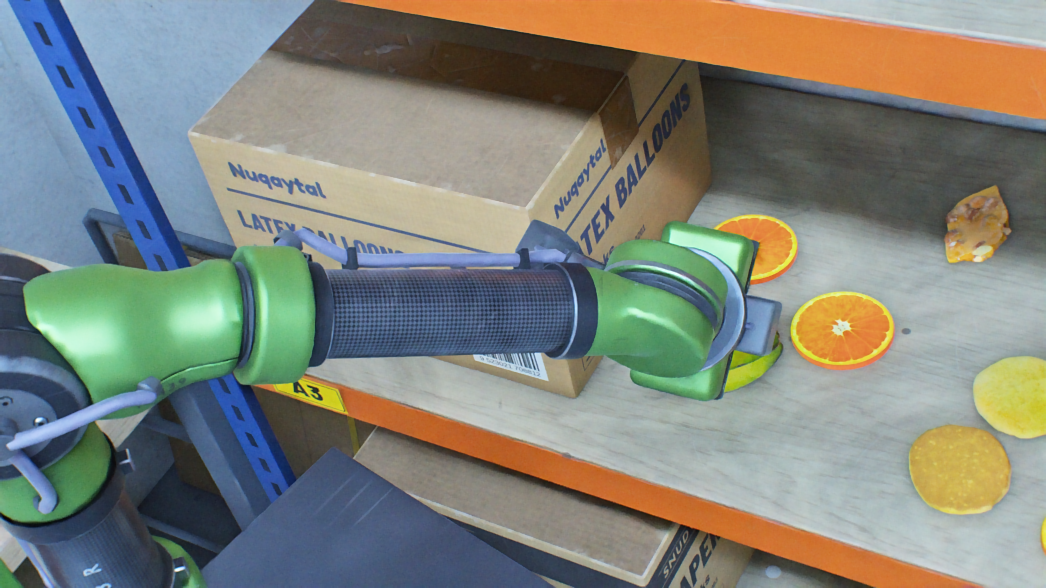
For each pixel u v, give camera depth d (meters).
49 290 0.608
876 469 1.042
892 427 1.064
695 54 0.754
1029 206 1.191
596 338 0.706
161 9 1.748
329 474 1.237
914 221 1.204
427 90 1.116
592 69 1.094
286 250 0.646
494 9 0.802
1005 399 1.049
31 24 1.033
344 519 1.201
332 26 1.200
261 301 0.624
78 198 2.162
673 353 0.726
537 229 0.839
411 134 1.082
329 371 1.210
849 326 1.131
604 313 0.703
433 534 1.174
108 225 2.199
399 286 0.665
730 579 1.478
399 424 1.195
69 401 0.602
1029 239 1.166
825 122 1.309
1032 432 1.031
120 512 0.692
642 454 1.090
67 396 0.600
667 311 0.707
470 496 1.370
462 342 0.679
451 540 1.166
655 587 1.299
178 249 1.234
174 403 1.516
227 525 2.358
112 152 1.104
